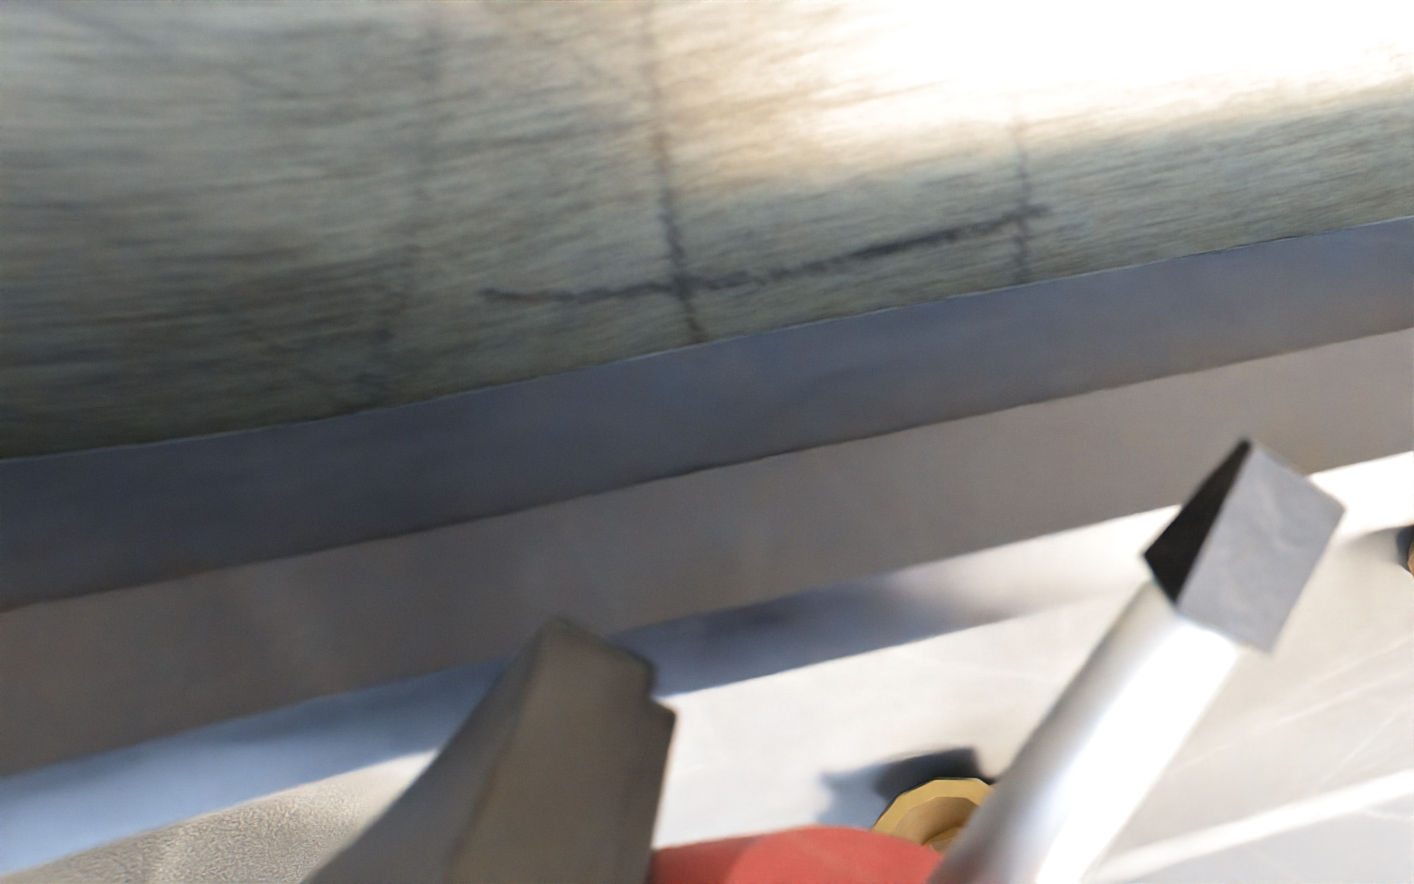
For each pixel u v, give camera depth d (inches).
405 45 2.66
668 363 3.43
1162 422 2.92
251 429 3.41
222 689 2.41
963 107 3.29
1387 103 3.73
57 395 3.22
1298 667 6.89
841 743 5.94
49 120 2.68
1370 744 8.39
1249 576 2.15
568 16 2.73
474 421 3.25
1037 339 3.47
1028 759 2.12
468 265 3.18
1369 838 9.06
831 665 5.29
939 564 2.67
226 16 2.55
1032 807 2.08
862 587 2.64
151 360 3.18
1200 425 2.92
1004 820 2.09
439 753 2.03
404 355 3.36
